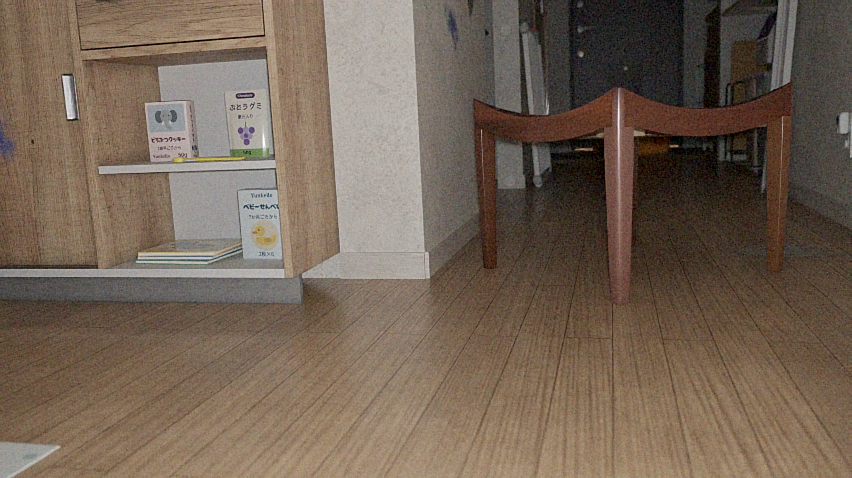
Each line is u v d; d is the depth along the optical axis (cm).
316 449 86.2
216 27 146.3
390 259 174.2
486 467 79.7
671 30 620.6
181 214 185.4
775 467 76.7
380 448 85.6
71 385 112.1
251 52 155.8
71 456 87.5
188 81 179.1
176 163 154.6
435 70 185.2
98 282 165.7
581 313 137.5
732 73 439.3
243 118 164.8
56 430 95.4
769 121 154.4
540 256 192.7
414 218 172.2
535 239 218.3
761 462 77.9
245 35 145.2
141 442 90.5
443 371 110.2
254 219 163.1
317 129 164.6
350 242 176.8
